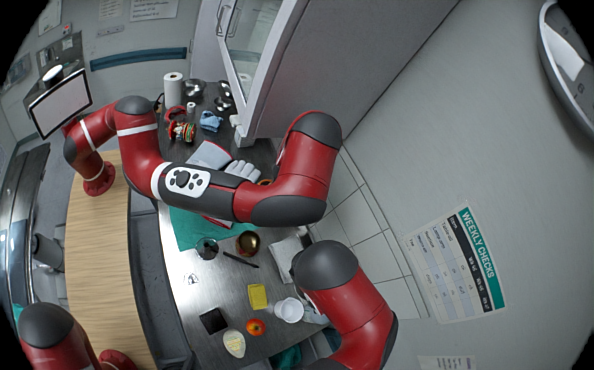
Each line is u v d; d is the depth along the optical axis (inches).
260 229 33.20
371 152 20.12
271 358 38.37
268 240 32.79
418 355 15.96
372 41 10.72
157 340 35.67
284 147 12.66
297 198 9.77
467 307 11.82
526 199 7.56
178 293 22.01
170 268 23.25
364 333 7.56
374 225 21.06
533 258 6.77
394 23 9.31
